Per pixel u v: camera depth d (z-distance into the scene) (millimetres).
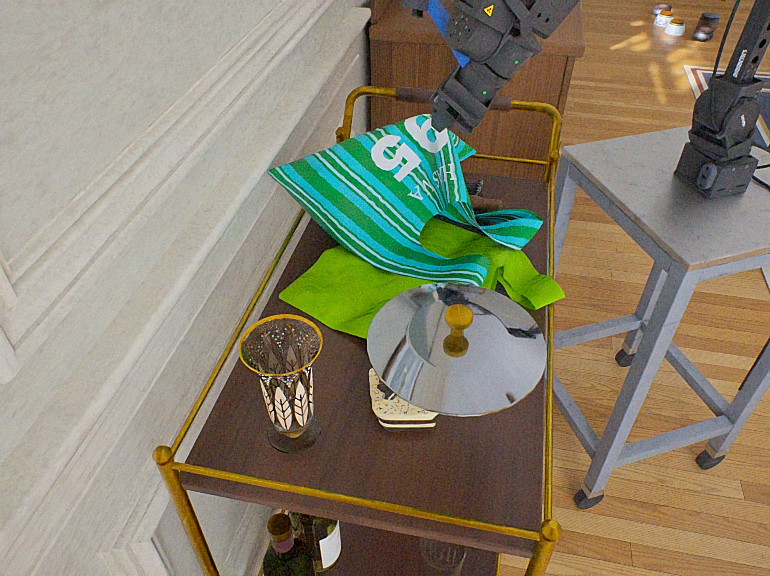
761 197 1139
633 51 3767
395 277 922
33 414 546
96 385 580
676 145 1282
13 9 462
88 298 600
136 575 733
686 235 1049
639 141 1293
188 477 685
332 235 957
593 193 1206
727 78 1031
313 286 904
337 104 1388
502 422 744
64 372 580
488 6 712
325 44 1230
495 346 607
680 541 1462
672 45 3849
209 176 817
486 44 742
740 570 1412
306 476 687
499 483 683
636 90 3347
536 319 877
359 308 886
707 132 1111
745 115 1034
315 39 1170
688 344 1940
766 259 1053
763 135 2968
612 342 1943
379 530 1162
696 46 3841
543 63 1458
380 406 709
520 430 736
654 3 4461
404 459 705
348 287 901
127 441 708
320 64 1154
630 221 1115
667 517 1507
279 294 906
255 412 751
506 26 739
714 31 4043
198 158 717
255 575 1244
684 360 1615
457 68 847
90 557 667
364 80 1613
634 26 4097
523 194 1118
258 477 686
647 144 1284
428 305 651
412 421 709
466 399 568
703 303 2083
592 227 2401
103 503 677
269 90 980
